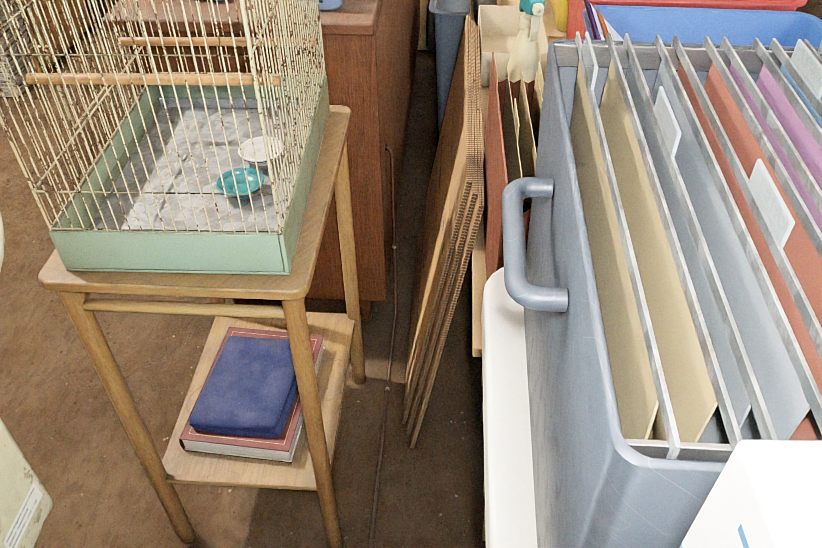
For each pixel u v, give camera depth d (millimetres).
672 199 398
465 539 1280
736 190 398
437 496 1345
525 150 937
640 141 420
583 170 488
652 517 286
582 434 333
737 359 295
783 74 505
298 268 825
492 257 901
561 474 396
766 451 167
